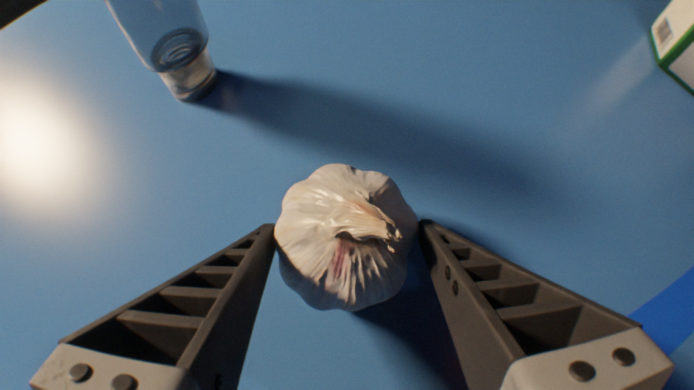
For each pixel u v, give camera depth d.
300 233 0.099
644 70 0.194
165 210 0.138
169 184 0.142
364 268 0.097
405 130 0.158
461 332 0.071
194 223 0.137
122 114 0.154
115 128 0.151
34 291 0.117
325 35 0.177
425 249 0.109
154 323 0.056
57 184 0.138
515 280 0.071
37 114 0.153
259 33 0.177
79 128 0.151
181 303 0.069
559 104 0.171
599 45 0.197
